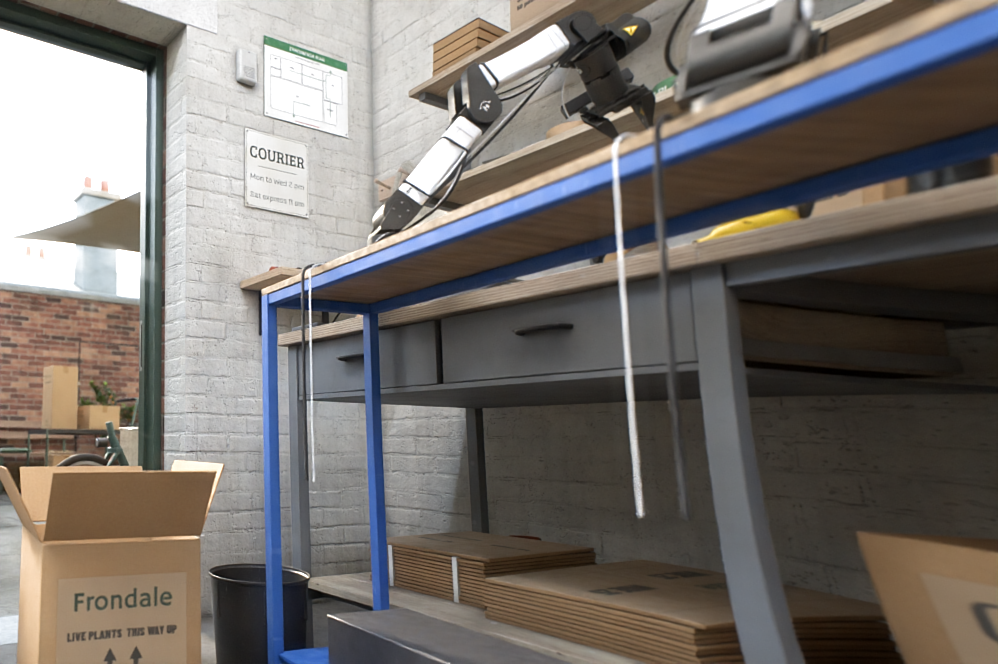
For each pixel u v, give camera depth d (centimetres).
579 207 94.5
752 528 100.6
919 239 92.8
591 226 102.6
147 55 259.3
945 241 91.7
